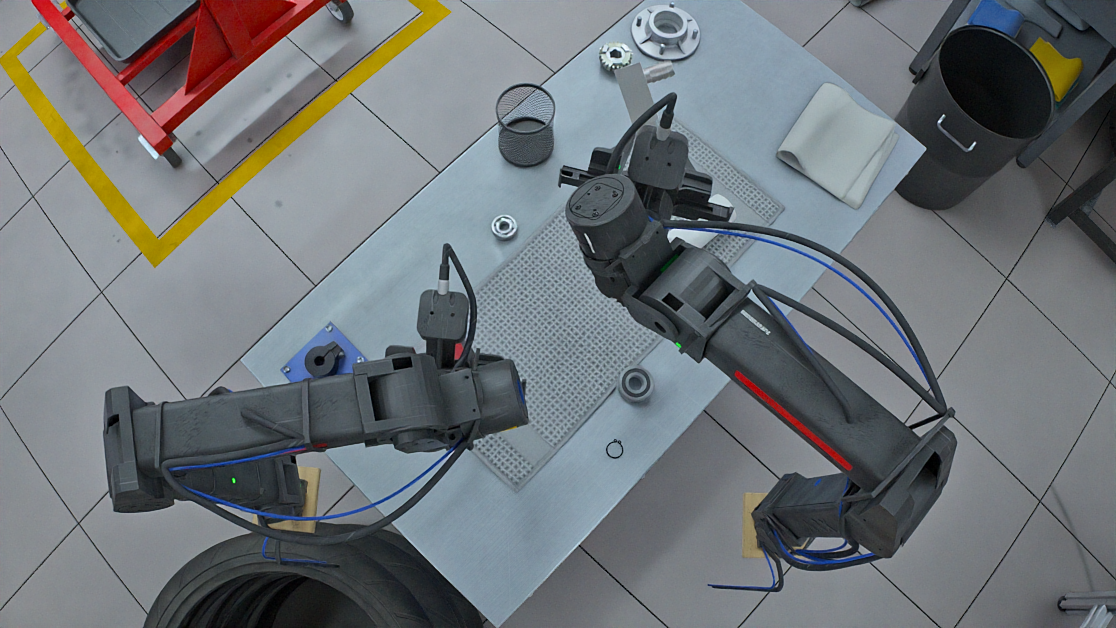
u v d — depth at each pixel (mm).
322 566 1188
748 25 1251
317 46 2279
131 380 1966
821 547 1880
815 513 757
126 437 578
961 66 1980
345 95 2227
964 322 2061
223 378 1974
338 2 2138
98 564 1819
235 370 1982
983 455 1951
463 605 1683
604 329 1089
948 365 2024
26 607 1772
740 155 1177
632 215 654
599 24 2316
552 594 1839
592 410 1055
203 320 2020
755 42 1241
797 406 611
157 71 2254
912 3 2389
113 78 2004
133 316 2018
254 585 1510
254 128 2192
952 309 2071
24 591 1785
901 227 2141
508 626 1815
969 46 1896
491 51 2279
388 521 651
